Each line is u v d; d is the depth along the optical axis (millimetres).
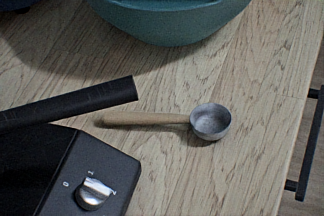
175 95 734
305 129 1886
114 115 694
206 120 700
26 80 760
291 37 792
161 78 753
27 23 831
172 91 738
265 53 775
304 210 1699
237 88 737
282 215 1691
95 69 768
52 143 617
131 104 727
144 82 750
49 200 579
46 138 621
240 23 814
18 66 777
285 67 757
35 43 804
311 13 821
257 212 623
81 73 765
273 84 739
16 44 804
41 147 614
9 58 787
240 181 649
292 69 754
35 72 769
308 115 1922
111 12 709
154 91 739
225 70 758
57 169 596
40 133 626
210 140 678
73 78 759
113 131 701
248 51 779
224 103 722
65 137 621
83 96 513
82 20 831
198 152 676
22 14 844
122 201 610
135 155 677
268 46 783
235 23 815
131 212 629
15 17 840
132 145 686
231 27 810
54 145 615
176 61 772
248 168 659
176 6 830
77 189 589
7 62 782
